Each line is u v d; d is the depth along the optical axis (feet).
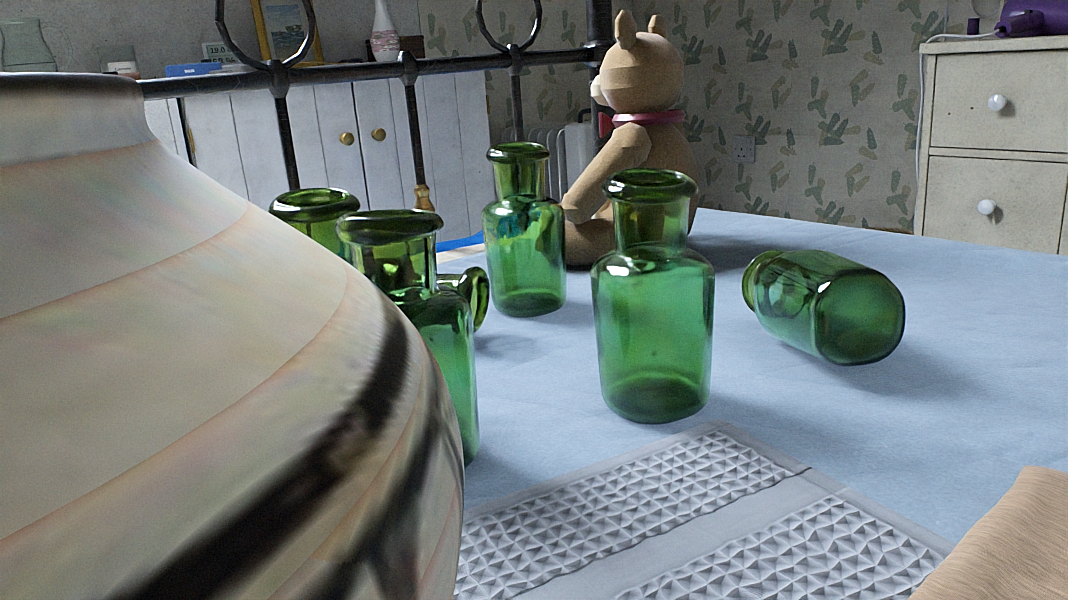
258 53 6.218
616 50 2.013
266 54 5.900
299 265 0.430
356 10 6.682
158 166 0.413
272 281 0.385
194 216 0.390
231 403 0.291
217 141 5.151
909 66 6.513
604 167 1.989
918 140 5.331
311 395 0.327
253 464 0.277
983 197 4.873
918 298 1.700
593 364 1.480
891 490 0.990
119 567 0.221
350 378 0.360
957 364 1.348
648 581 0.844
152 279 0.318
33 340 0.257
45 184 0.317
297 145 5.517
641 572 0.860
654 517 0.961
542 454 1.156
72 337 0.268
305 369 0.339
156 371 0.280
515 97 2.786
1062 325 1.481
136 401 0.264
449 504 0.386
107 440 0.246
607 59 2.051
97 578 0.216
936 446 1.086
